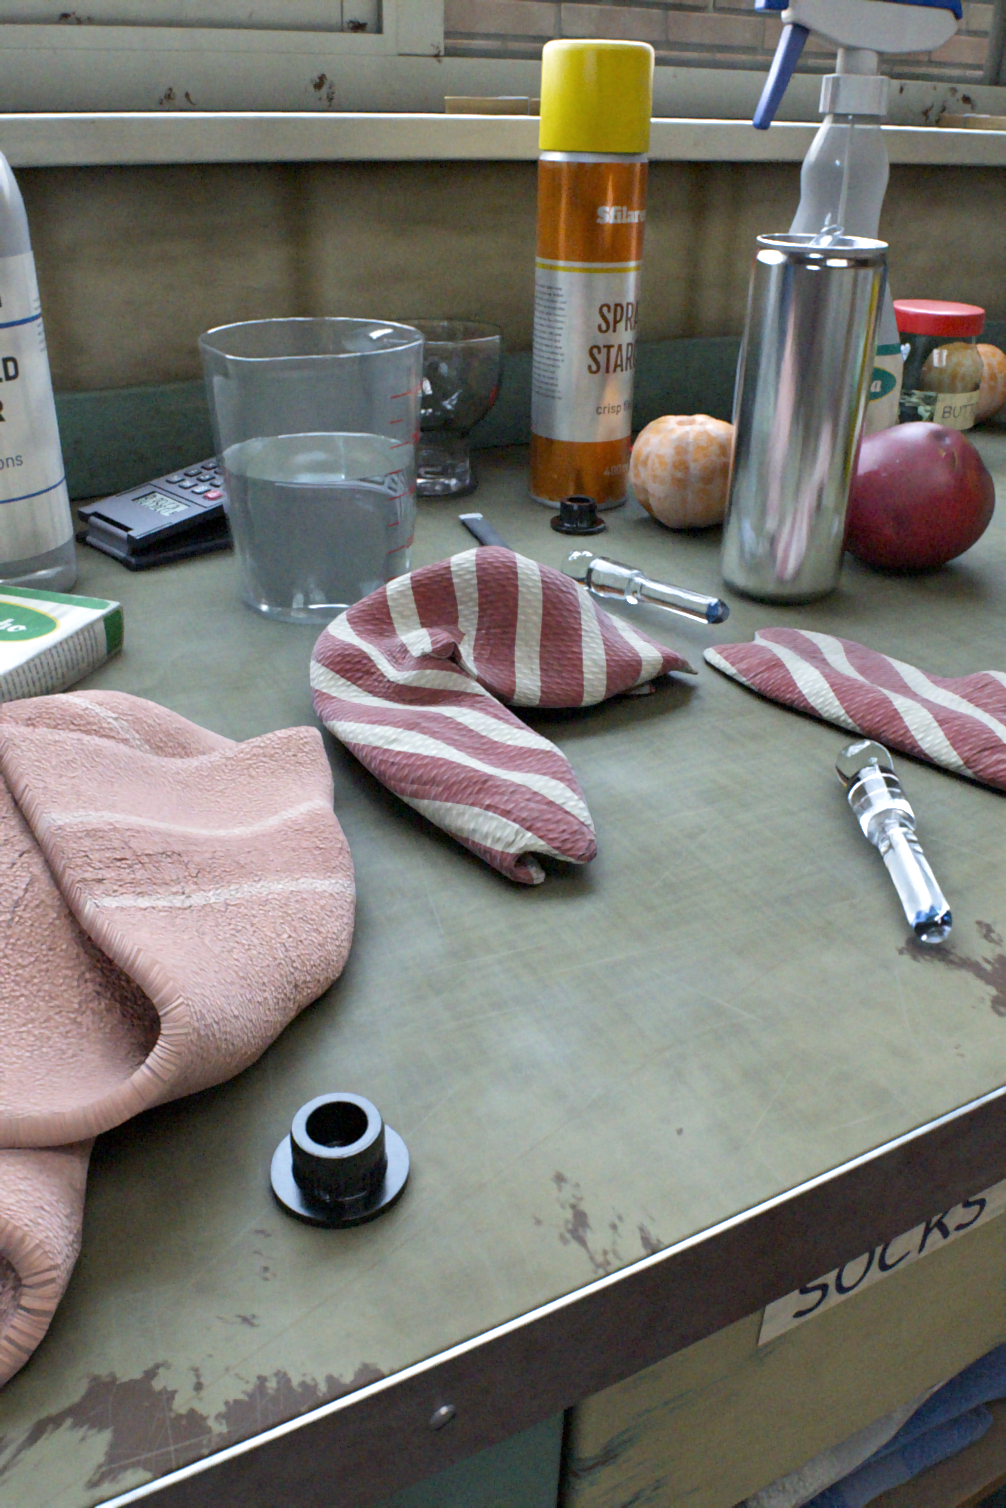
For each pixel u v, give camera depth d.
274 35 0.727
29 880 0.287
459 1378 0.224
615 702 0.464
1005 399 0.866
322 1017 0.303
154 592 0.557
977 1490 0.674
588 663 0.443
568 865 0.365
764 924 0.340
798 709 0.457
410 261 0.735
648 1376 0.312
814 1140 0.269
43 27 0.667
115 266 0.657
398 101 0.779
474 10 2.204
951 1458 0.691
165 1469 0.200
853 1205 0.270
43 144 0.588
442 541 0.627
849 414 0.512
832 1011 0.308
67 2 0.675
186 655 0.495
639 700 0.466
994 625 0.541
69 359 0.667
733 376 0.860
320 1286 0.233
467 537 0.633
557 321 0.632
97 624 0.476
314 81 0.750
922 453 0.565
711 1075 0.287
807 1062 0.291
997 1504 0.937
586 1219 0.249
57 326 0.656
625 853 0.371
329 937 0.308
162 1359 0.218
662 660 0.456
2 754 0.310
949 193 0.910
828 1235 0.270
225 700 0.459
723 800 0.400
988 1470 0.684
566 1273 0.237
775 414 0.513
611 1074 0.287
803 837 0.381
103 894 0.277
